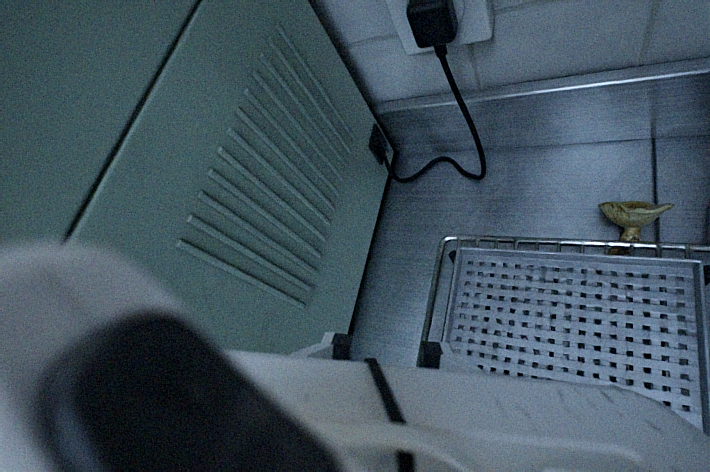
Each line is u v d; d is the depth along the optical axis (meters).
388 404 0.106
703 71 0.331
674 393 0.290
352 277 0.445
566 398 0.134
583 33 0.346
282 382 0.131
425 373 0.143
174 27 0.233
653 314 0.316
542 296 0.357
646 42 0.342
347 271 0.434
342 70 0.403
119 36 0.205
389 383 0.135
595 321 0.364
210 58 0.257
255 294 0.306
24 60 0.170
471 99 0.424
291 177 0.338
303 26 0.342
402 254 0.482
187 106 0.243
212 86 0.259
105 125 0.201
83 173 0.193
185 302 0.250
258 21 0.294
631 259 0.328
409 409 0.121
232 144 0.277
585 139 0.436
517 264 0.380
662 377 0.297
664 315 0.343
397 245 0.491
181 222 0.244
